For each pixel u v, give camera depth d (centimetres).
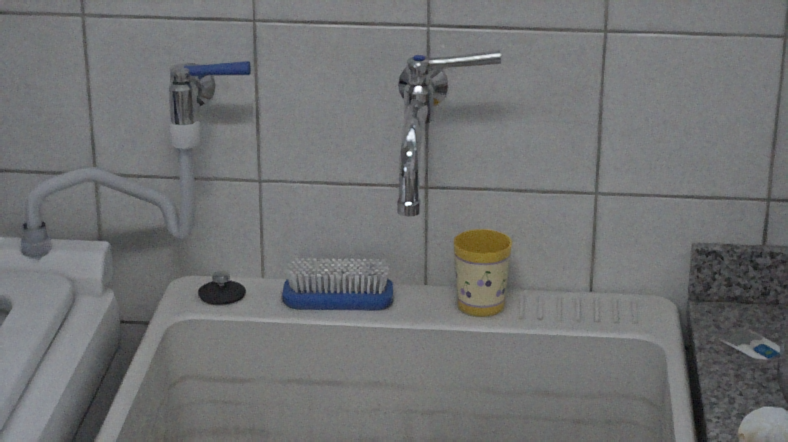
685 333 207.4
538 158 199.6
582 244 203.7
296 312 200.4
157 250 209.2
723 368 188.6
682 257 203.2
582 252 204.1
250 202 205.3
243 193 204.9
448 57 188.1
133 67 199.4
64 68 200.2
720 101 194.6
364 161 201.7
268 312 200.4
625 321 198.5
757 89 193.6
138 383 186.5
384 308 201.2
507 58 194.8
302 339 200.5
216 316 200.5
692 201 200.1
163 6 195.9
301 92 198.8
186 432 206.4
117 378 200.8
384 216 204.5
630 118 196.5
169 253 209.2
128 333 214.5
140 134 202.9
